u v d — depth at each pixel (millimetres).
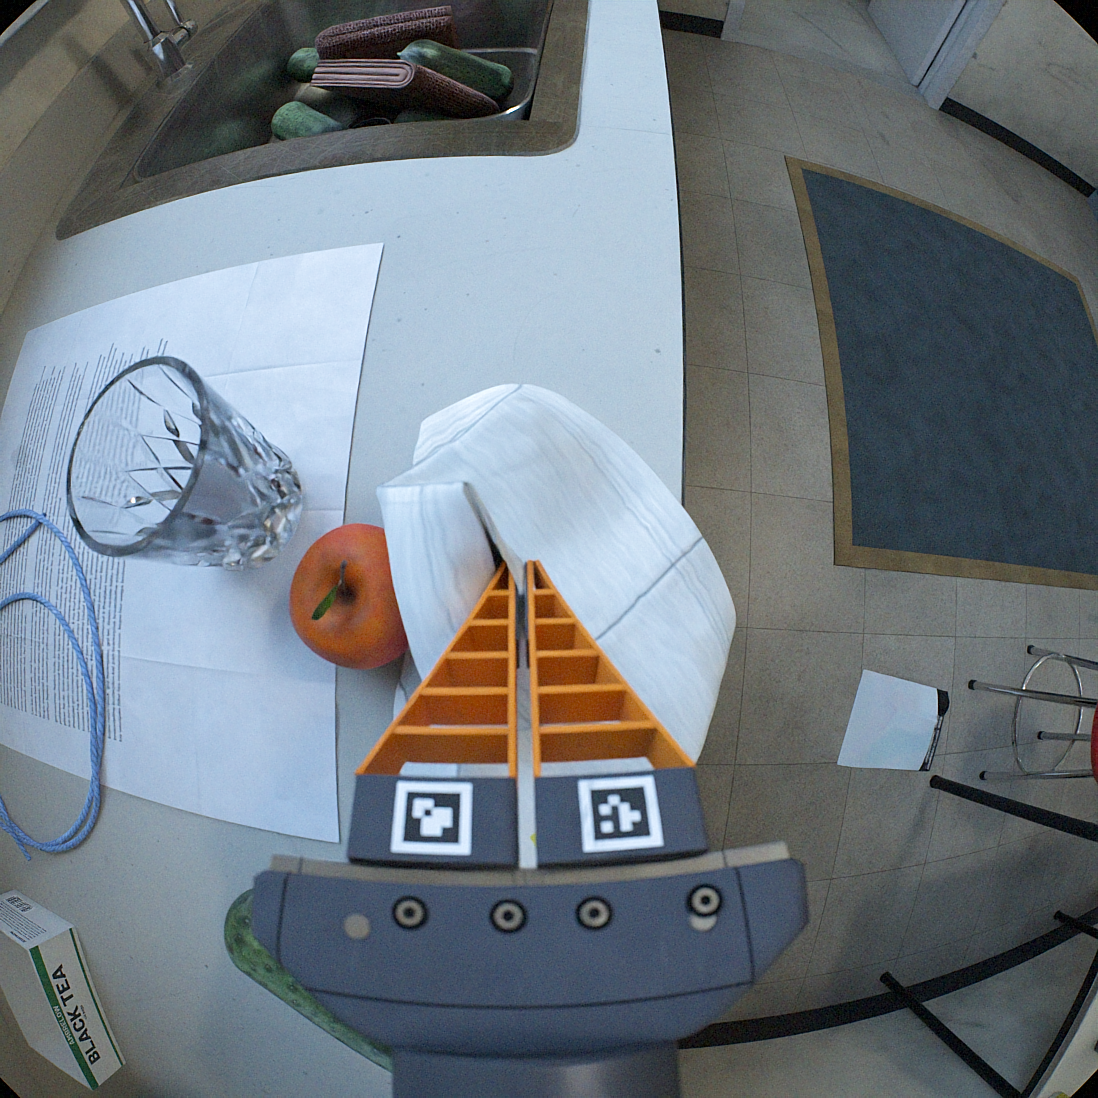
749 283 1270
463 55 413
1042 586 1138
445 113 464
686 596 252
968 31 942
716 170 1335
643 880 105
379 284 282
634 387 270
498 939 95
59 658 253
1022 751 1074
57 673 251
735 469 1197
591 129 299
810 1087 683
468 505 163
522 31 485
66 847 231
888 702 1095
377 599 202
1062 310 1272
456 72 420
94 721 242
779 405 1219
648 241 283
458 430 259
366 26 357
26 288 303
